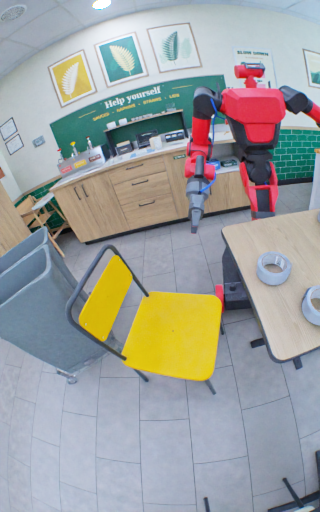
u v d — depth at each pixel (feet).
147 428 2.692
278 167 7.569
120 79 5.002
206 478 1.701
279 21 2.630
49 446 2.297
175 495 1.481
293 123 6.065
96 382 3.596
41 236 3.431
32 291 2.174
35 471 1.646
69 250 8.050
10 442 2.138
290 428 2.012
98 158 6.107
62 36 3.078
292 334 1.367
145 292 3.209
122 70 4.749
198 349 2.414
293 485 1.032
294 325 1.420
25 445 2.185
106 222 7.018
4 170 6.342
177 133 6.518
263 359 3.244
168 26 3.497
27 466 1.699
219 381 3.173
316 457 1.280
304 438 1.736
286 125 6.181
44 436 2.489
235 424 2.436
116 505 1.277
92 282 6.133
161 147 5.865
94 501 1.299
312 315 1.328
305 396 2.362
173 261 6.003
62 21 2.155
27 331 2.341
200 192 2.231
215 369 3.383
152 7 2.742
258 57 4.213
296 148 6.842
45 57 3.654
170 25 3.458
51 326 2.585
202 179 2.251
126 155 6.243
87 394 3.379
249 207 7.151
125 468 2.022
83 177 5.697
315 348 1.199
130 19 3.149
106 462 2.123
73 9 1.749
